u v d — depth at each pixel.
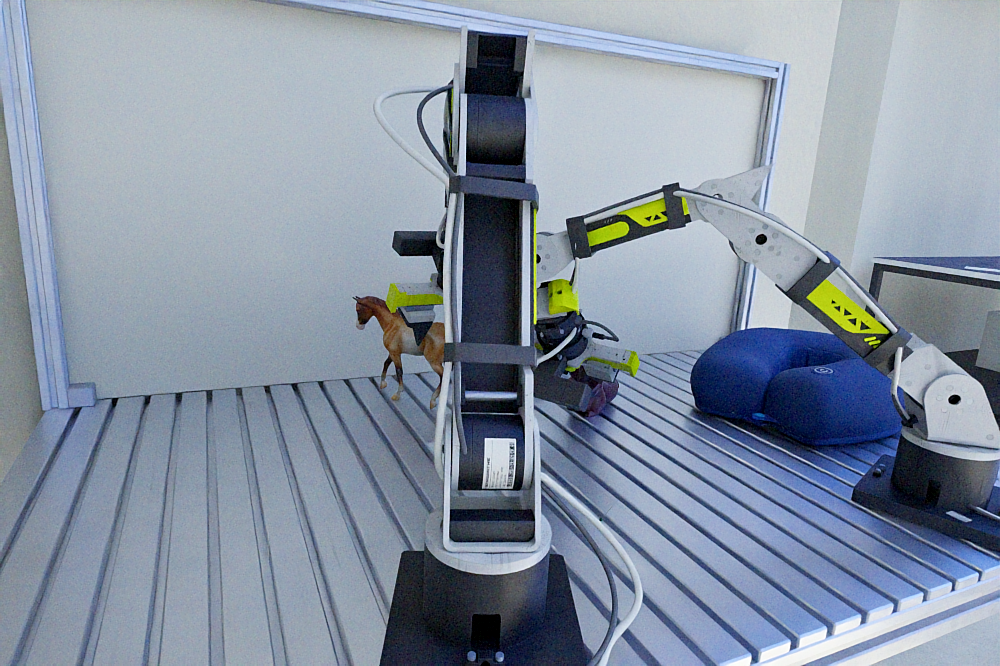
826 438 0.853
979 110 3.329
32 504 0.643
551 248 0.733
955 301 3.654
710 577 0.563
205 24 0.844
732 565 0.583
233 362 0.962
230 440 0.788
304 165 0.937
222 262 0.922
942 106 3.192
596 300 1.212
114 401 0.941
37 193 0.788
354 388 1.002
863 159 3.087
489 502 0.495
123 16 0.805
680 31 1.212
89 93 0.810
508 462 0.450
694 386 0.970
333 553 0.568
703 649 0.475
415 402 0.987
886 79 2.971
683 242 1.266
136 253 0.874
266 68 0.886
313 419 0.868
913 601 0.553
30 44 0.774
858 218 3.128
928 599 0.564
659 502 0.692
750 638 0.489
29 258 0.800
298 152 0.929
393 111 0.971
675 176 1.219
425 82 0.981
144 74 0.829
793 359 1.055
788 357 1.047
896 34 2.928
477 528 0.438
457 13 0.947
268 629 0.471
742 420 0.952
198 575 0.528
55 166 0.813
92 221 0.844
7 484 0.656
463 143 0.491
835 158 3.220
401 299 0.812
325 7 0.873
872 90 3.027
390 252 1.022
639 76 1.134
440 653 0.436
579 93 1.094
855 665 0.557
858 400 0.849
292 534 0.594
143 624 0.469
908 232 3.315
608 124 1.132
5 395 0.880
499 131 0.499
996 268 2.886
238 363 0.966
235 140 0.891
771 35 1.309
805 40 1.352
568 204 1.137
